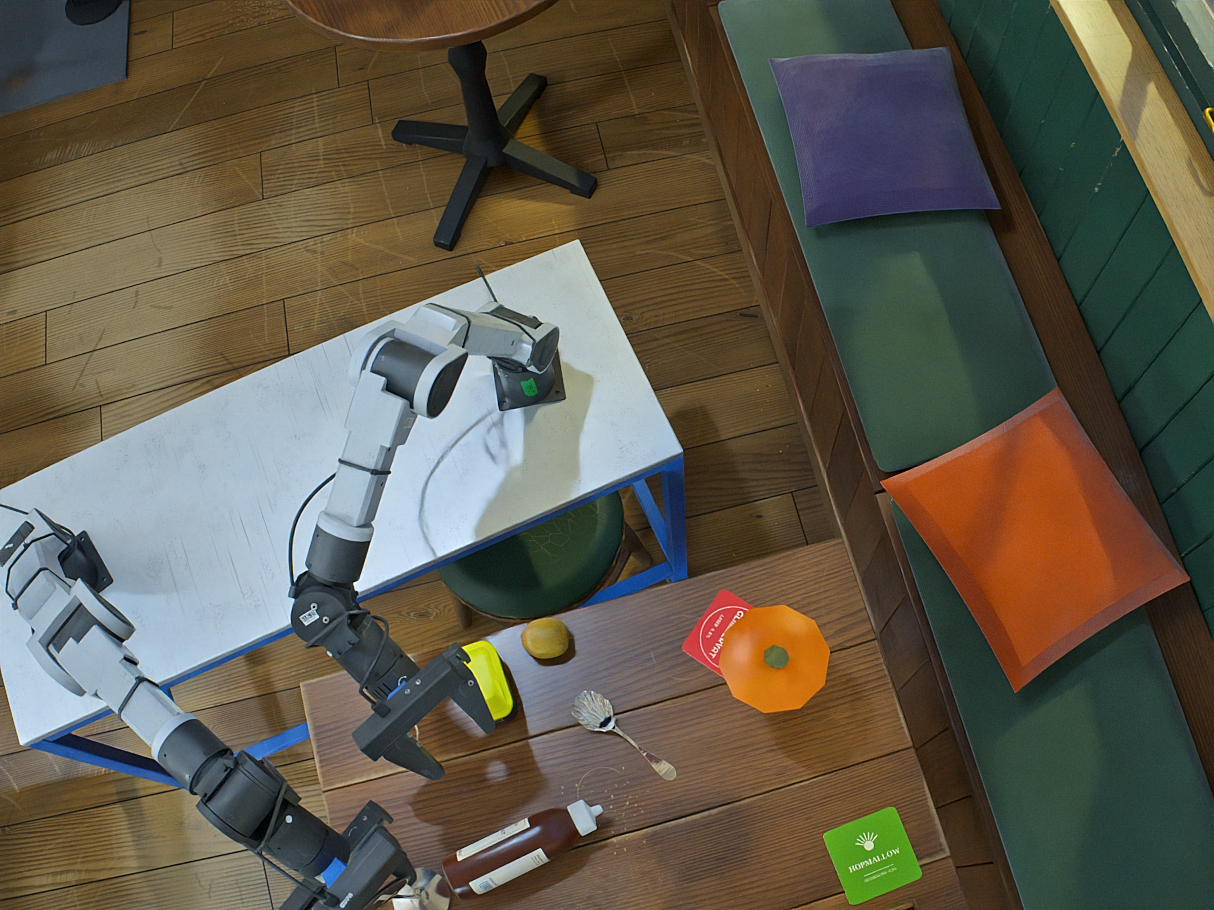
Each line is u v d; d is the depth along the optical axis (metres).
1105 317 1.821
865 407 1.749
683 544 1.814
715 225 2.428
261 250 2.303
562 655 1.336
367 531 1.068
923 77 1.862
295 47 2.514
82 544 1.314
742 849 1.274
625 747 1.304
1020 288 1.906
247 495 1.368
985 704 1.583
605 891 1.241
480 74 2.131
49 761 1.865
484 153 2.334
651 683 1.335
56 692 1.246
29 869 1.787
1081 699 1.601
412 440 1.419
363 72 2.501
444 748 1.280
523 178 2.428
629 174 2.456
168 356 2.191
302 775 1.923
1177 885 1.508
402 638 2.037
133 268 2.258
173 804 1.872
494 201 2.399
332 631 1.059
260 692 1.969
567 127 2.489
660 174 2.464
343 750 1.265
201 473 1.372
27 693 1.240
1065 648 1.561
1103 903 1.492
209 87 2.451
